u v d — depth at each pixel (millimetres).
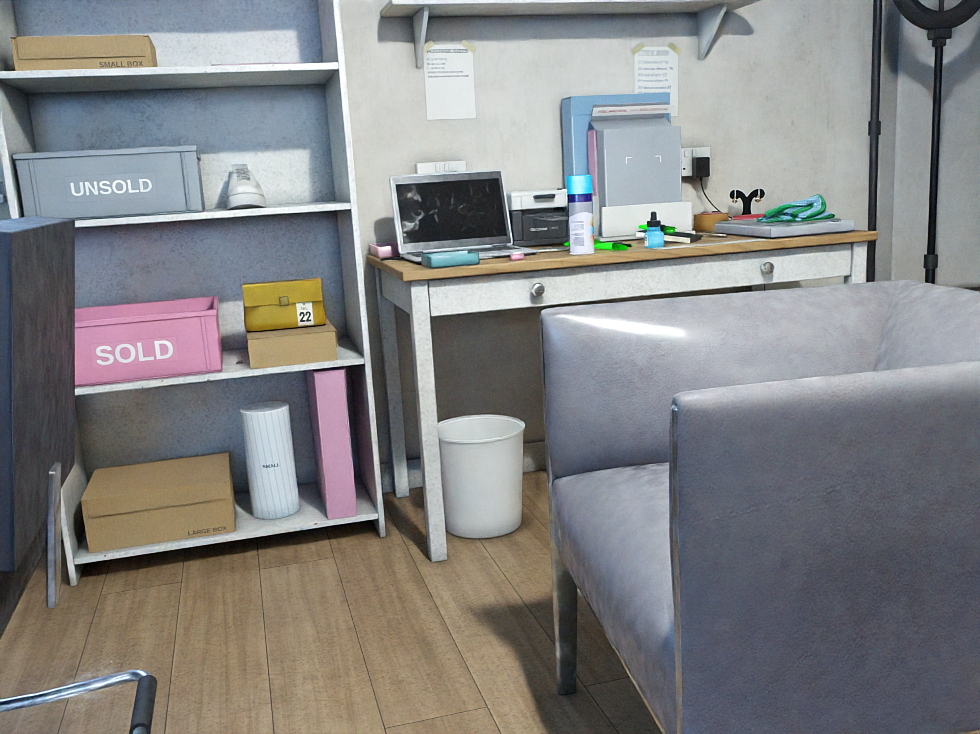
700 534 970
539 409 3007
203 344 2343
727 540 974
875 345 1571
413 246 2534
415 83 2712
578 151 2762
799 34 3011
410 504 2788
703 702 1011
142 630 2087
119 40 2188
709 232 2809
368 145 2709
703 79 2951
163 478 2469
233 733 1673
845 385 967
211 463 2579
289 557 2446
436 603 2134
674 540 985
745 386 964
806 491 975
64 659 1977
